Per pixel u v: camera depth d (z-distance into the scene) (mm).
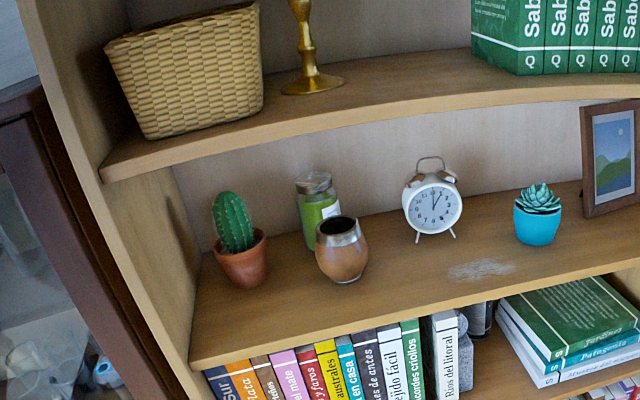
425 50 741
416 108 509
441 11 703
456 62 652
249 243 722
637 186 911
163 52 402
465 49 737
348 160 831
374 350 766
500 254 798
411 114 512
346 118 492
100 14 444
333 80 572
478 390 998
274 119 479
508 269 765
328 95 538
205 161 741
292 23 646
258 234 755
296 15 511
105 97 460
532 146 928
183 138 464
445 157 888
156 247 592
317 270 782
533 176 977
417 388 868
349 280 740
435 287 736
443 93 516
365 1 658
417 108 509
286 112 495
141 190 561
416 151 862
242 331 676
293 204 851
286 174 809
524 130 899
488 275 754
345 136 800
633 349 1030
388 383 830
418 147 858
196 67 427
